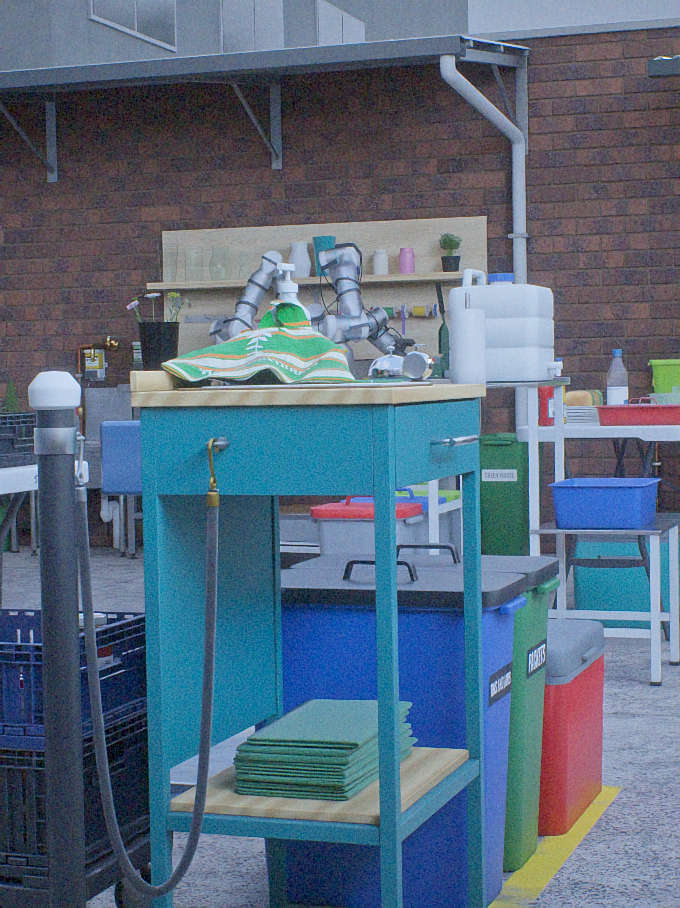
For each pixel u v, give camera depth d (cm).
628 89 895.1
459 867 310.2
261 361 276.7
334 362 279.0
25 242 1007.1
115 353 992.6
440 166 928.0
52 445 243.2
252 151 961.6
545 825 364.2
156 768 265.1
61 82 837.1
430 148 929.2
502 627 316.2
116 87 976.7
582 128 903.5
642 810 384.3
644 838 361.5
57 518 244.0
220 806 264.2
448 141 926.7
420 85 929.4
